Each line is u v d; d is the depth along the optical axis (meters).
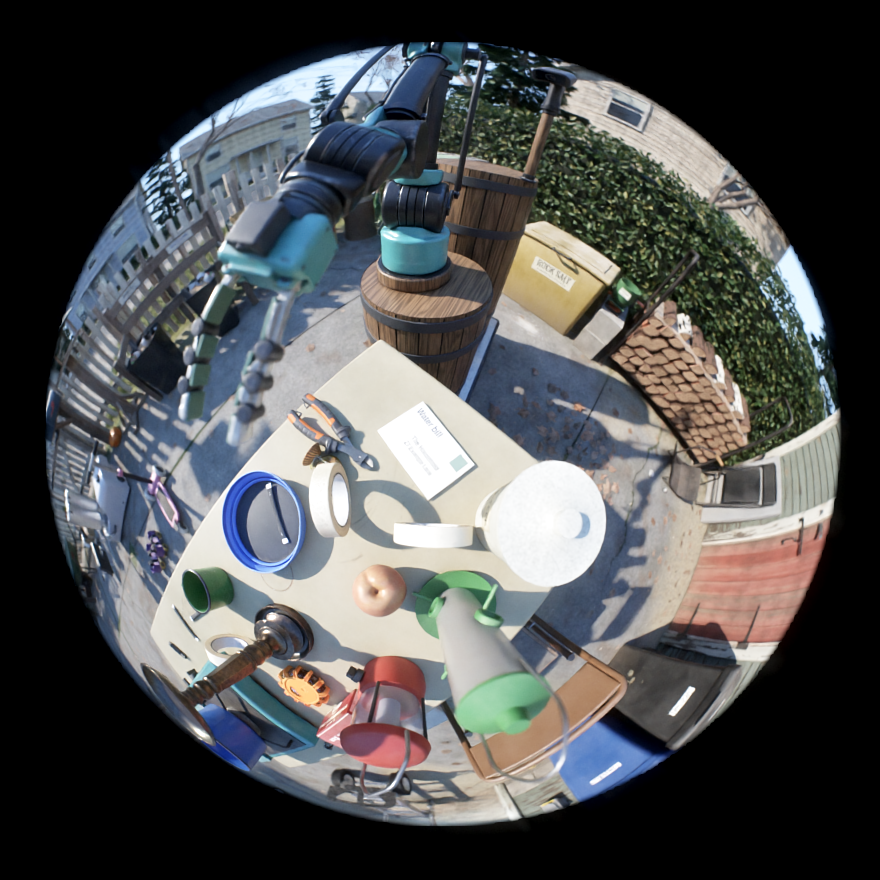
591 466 1.218
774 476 0.523
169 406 1.035
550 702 0.272
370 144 0.082
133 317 0.597
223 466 0.990
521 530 0.230
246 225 0.073
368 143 0.081
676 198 0.422
